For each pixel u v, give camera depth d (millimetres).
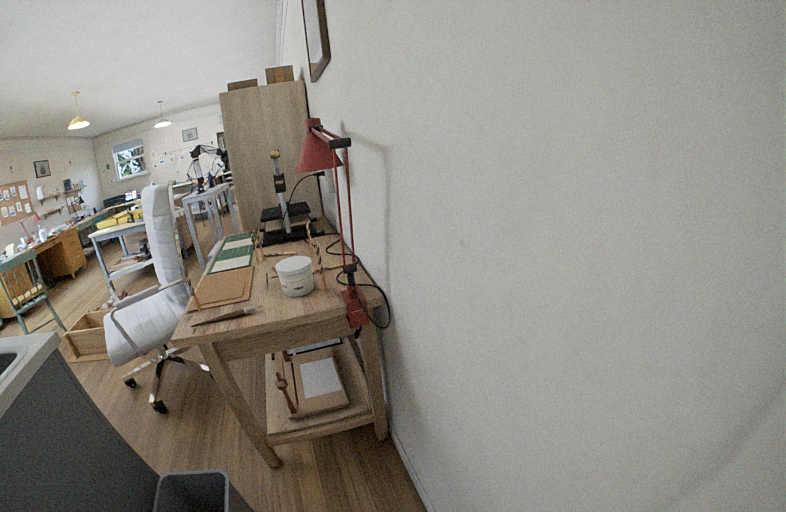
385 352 851
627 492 113
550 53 159
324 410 957
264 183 1470
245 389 1331
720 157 70
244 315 680
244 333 636
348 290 695
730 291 70
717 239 78
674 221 104
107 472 377
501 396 298
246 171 1426
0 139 2064
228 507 483
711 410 70
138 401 1181
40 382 310
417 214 452
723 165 69
